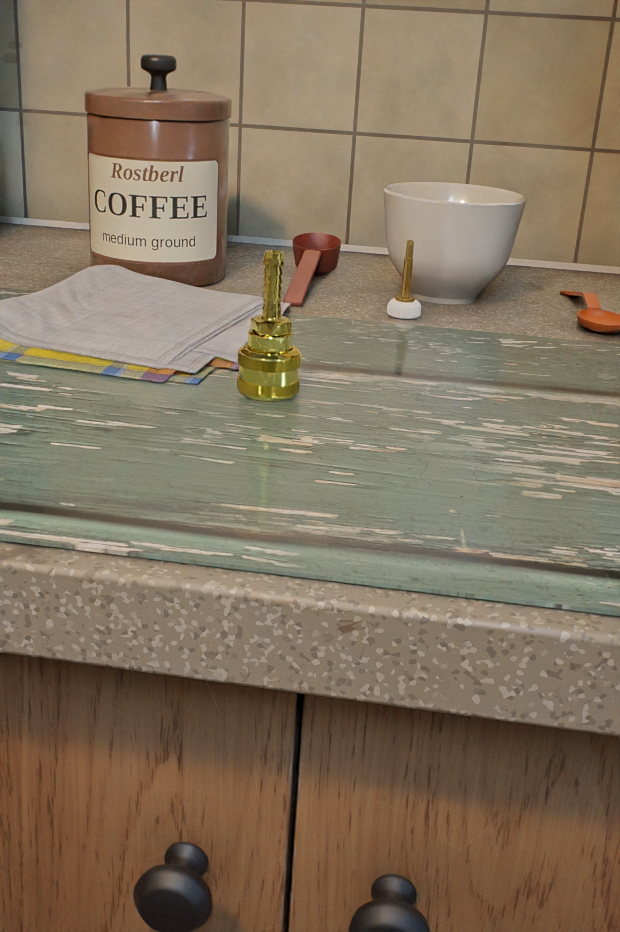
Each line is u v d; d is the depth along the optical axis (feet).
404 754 1.384
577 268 2.933
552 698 1.164
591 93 2.763
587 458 1.587
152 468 1.463
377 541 1.290
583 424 1.728
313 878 1.491
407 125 2.866
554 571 1.241
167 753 1.445
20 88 2.990
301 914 1.521
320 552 1.255
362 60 2.820
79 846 1.537
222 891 1.528
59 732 1.460
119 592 1.199
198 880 1.422
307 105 2.886
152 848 1.517
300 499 1.393
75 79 2.956
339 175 2.945
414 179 2.918
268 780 1.436
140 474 1.441
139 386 1.787
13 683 1.440
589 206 2.874
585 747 1.336
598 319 2.387
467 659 1.162
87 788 1.492
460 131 2.851
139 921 1.577
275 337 1.710
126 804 1.492
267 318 1.717
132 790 1.480
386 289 2.601
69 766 1.481
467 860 1.436
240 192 3.007
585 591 1.200
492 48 2.759
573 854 1.404
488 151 2.859
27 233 3.020
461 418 1.723
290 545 1.267
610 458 1.592
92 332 1.974
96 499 1.359
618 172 2.828
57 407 1.670
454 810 1.406
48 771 1.491
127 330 2.001
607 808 1.367
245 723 1.405
